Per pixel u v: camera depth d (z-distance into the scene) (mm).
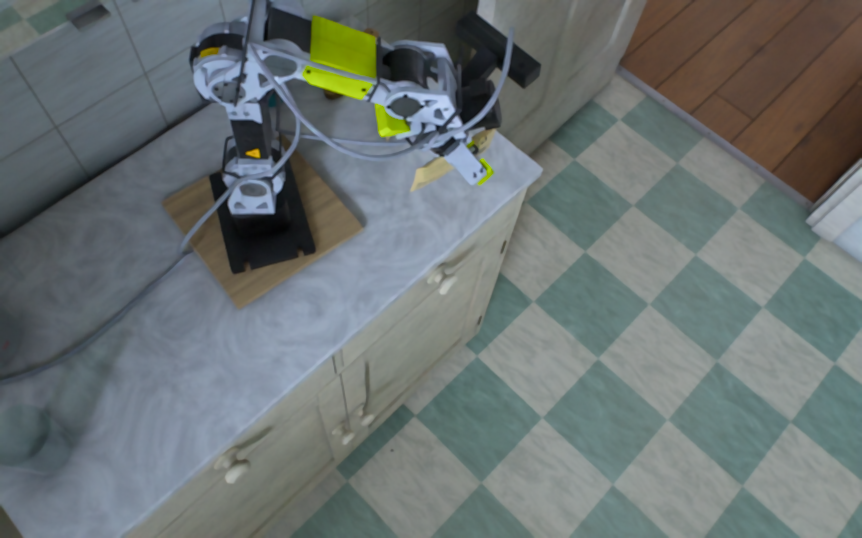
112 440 924
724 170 2180
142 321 1003
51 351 975
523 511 1676
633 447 1762
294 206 1084
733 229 2081
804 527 1695
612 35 2031
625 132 2228
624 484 1718
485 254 1324
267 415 1015
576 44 1809
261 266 1039
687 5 2515
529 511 1677
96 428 930
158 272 1040
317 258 1059
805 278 2016
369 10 1380
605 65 2144
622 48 2161
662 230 2065
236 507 1266
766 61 2406
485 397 1801
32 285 1019
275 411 1030
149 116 1137
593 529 1666
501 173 1157
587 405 1806
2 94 917
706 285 1988
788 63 2408
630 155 2187
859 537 1691
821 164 2212
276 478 1338
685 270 2007
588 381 1836
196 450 924
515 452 1740
